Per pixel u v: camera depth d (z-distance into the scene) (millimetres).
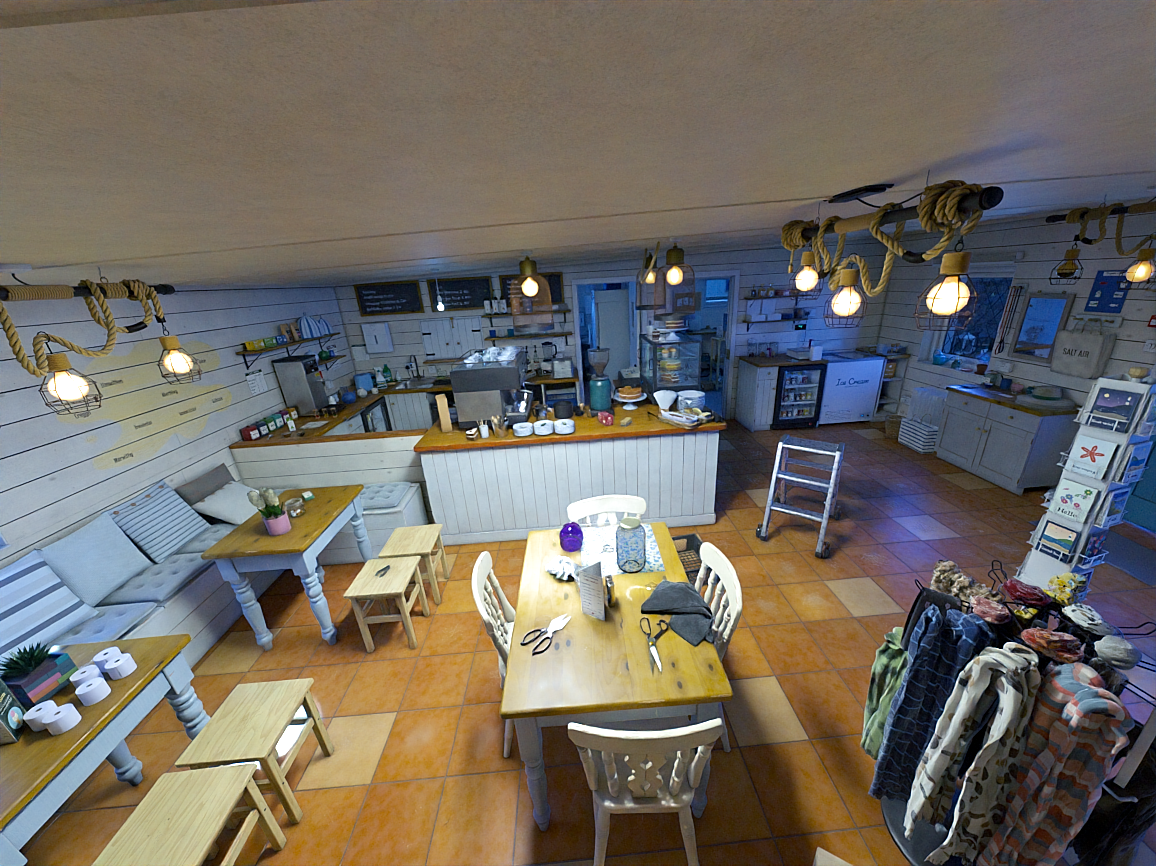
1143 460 1673
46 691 1429
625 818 1652
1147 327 3065
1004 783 1166
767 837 1570
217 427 3287
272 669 2409
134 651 1617
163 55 355
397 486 3409
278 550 2231
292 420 3703
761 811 1647
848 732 1909
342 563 3315
